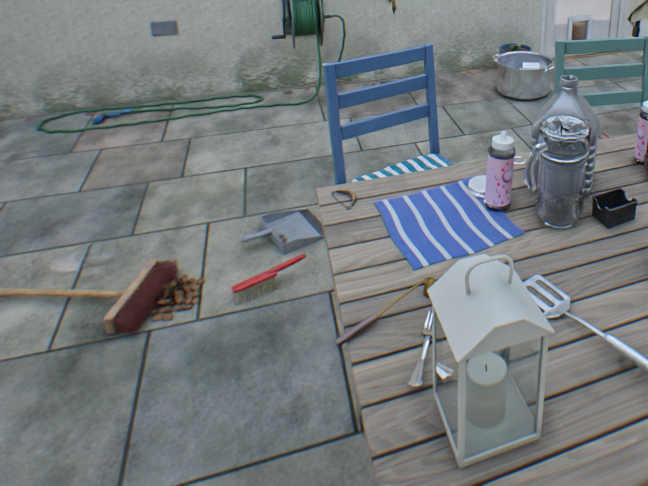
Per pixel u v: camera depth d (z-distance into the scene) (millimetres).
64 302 1934
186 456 1440
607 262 1170
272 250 2272
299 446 1489
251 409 1587
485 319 704
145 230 2352
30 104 3320
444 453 765
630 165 1573
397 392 857
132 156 2940
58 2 3242
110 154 2949
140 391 1618
